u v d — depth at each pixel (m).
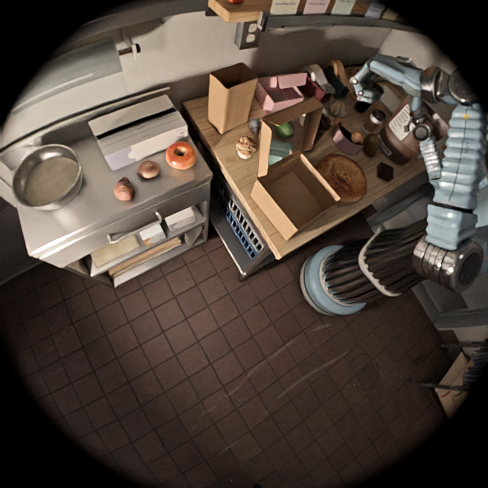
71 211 0.687
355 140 0.904
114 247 1.076
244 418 1.346
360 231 1.944
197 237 1.371
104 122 0.721
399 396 1.547
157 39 0.652
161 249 1.393
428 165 0.854
